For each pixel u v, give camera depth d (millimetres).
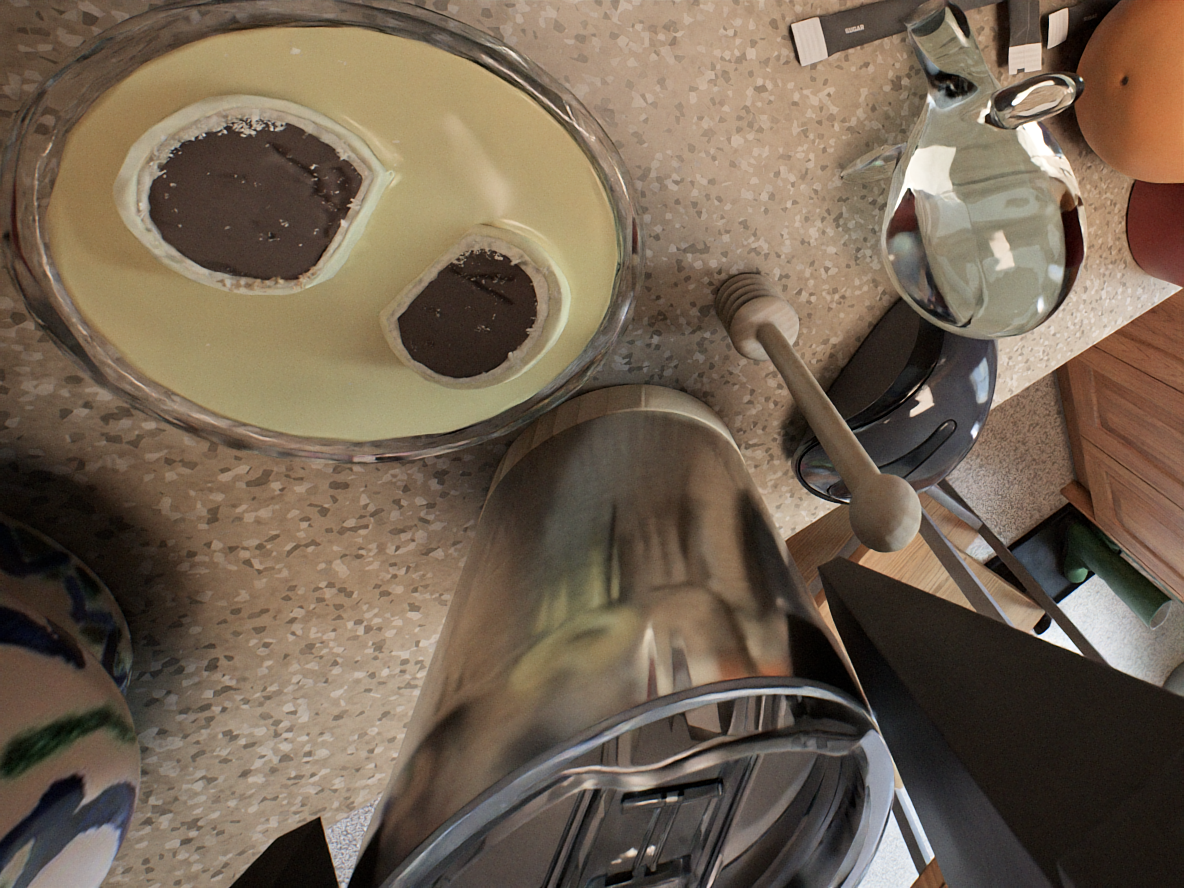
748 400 197
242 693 154
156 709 146
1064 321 256
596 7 145
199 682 149
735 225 177
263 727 159
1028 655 77
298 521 148
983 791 60
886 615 94
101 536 132
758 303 160
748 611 100
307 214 97
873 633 90
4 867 97
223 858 164
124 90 88
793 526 221
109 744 113
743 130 170
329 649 160
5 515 122
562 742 76
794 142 178
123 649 135
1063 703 68
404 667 171
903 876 2066
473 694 87
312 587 154
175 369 99
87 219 90
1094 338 269
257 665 154
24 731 101
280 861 77
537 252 114
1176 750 58
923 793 84
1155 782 53
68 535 129
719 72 162
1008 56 203
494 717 81
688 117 162
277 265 97
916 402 181
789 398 204
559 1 141
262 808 165
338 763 170
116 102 88
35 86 109
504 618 99
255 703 156
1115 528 1591
